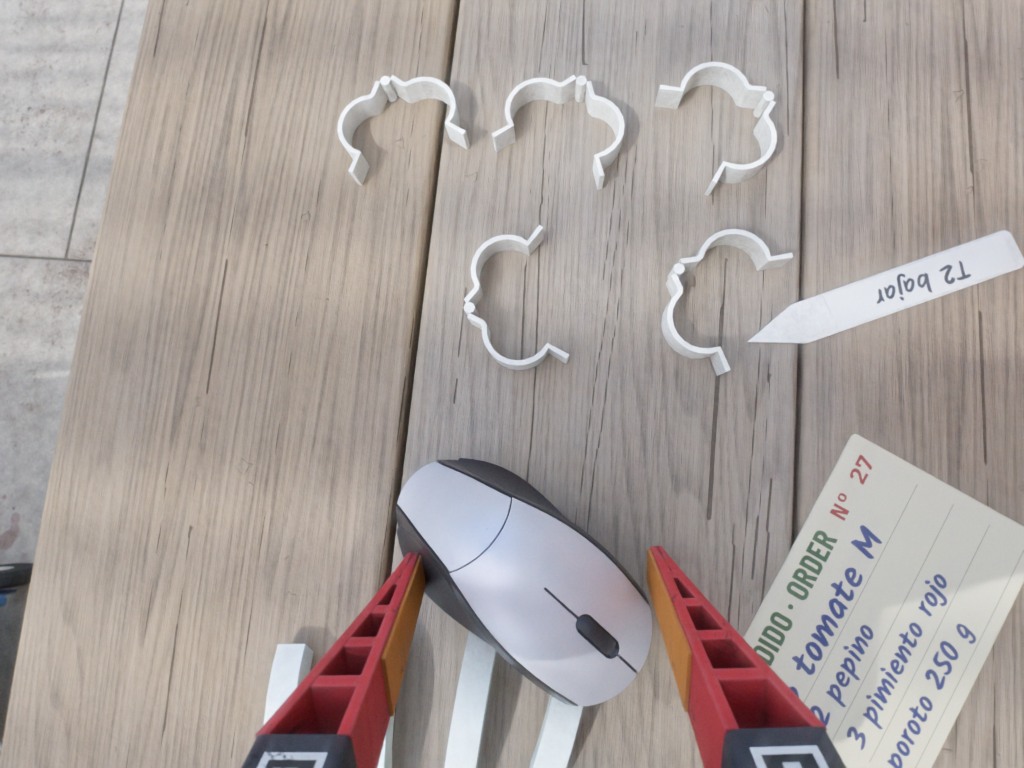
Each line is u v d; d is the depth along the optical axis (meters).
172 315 0.226
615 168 0.220
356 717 0.118
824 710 0.186
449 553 0.165
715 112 0.220
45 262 1.187
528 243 0.207
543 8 0.232
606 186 0.219
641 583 0.198
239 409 0.218
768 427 0.202
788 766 0.102
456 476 0.188
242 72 0.239
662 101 0.219
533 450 0.207
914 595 0.189
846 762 0.184
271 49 0.240
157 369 0.223
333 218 0.226
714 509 0.199
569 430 0.207
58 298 1.172
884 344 0.203
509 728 0.194
